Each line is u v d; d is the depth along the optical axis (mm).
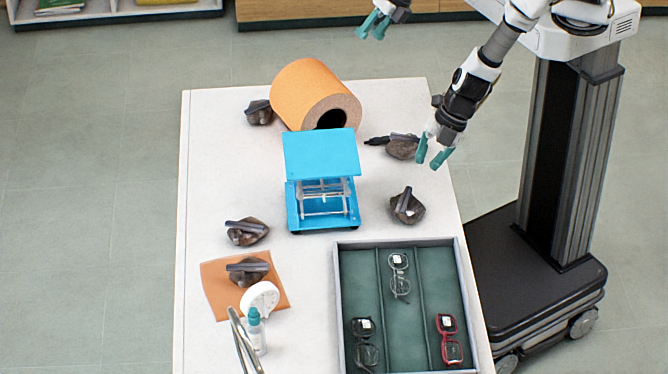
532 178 3029
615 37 2399
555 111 2819
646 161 3804
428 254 2257
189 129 2583
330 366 2049
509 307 2971
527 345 3043
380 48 4328
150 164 3819
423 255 2255
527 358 3099
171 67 4251
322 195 2268
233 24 4470
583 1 2272
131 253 3494
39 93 4143
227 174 2460
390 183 2431
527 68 4223
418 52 4306
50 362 3155
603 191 3689
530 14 2031
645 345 3176
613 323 3245
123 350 3192
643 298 3318
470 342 2067
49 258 3478
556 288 3020
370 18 2364
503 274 3064
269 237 2309
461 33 4405
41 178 3771
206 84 4164
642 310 3281
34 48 4375
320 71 2482
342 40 4372
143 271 3434
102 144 3905
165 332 3245
